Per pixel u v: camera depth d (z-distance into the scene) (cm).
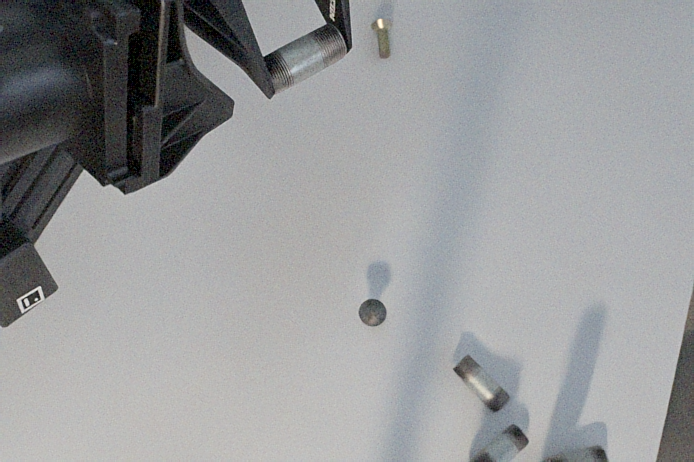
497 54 76.1
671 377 61.1
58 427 57.8
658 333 62.8
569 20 78.6
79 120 22.0
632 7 79.8
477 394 58.3
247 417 58.6
